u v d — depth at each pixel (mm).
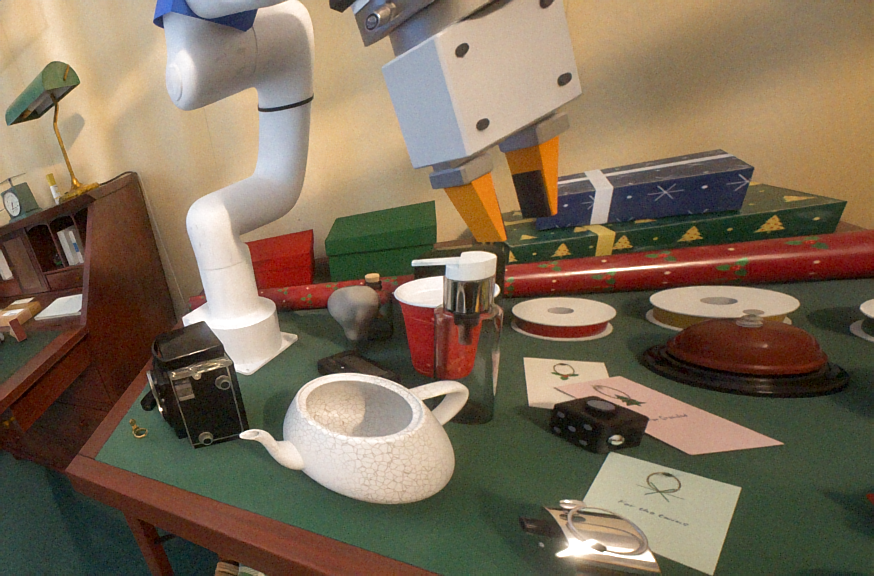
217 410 417
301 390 358
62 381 771
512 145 211
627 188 425
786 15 419
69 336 774
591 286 417
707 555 216
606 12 484
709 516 230
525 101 188
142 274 1006
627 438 273
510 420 332
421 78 196
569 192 459
